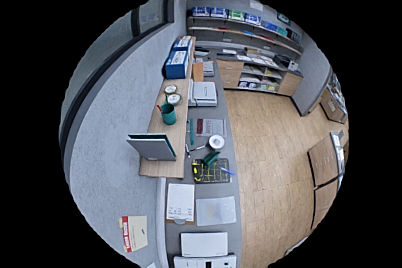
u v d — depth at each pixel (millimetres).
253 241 1268
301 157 2011
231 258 521
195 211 820
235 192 903
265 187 1740
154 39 573
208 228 751
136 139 375
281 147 2126
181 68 811
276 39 1934
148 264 283
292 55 2211
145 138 408
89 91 255
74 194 110
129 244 264
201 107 1354
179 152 581
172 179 944
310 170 1850
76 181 142
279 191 1689
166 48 862
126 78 389
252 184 1772
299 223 1293
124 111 407
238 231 732
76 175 149
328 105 2563
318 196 1348
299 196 1598
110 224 224
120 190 349
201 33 2052
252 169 1903
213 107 1360
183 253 584
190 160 1036
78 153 173
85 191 170
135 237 337
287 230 1275
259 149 2096
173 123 656
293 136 2272
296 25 1120
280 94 2954
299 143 2184
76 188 133
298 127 2414
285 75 2320
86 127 209
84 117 198
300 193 1626
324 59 1043
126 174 409
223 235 679
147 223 506
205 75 1655
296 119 2545
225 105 1384
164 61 866
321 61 1241
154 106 733
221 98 1444
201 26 1892
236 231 733
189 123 1235
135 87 476
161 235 580
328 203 892
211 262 505
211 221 779
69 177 115
